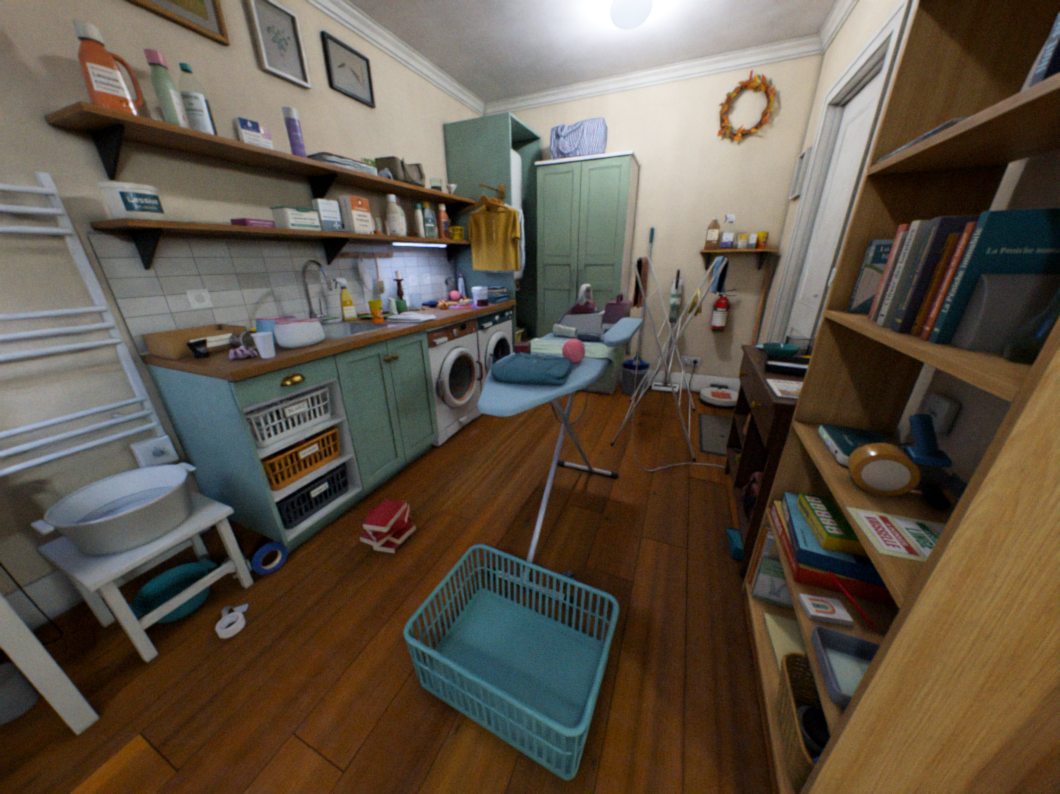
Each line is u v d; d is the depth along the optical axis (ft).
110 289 4.491
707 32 7.579
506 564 5.082
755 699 3.501
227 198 5.468
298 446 5.120
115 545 3.674
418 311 8.466
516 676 3.709
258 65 5.596
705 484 6.797
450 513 6.115
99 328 4.266
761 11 6.948
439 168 9.718
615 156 8.887
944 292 1.972
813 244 7.549
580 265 10.148
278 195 6.120
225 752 3.174
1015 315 1.749
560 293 10.686
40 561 4.278
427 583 4.801
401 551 5.333
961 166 2.577
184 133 4.253
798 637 3.765
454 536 5.608
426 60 8.445
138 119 3.898
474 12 6.866
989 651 1.622
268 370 4.396
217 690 3.634
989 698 1.692
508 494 6.586
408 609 4.448
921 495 2.506
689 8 6.836
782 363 5.091
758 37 7.778
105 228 4.220
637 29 7.447
